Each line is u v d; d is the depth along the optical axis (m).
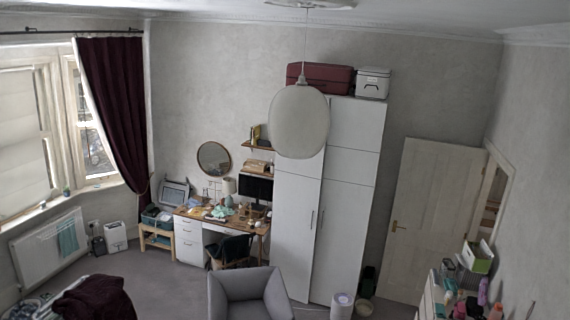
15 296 3.424
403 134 3.589
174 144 4.503
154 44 4.155
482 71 3.184
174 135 4.461
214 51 3.947
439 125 3.452
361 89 3.080
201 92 4.155
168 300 3.744
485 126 3.319
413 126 3.534
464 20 2.257
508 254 2.274
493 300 2.375
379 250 4.069
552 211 1.779
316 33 3.549
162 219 4.377
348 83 3.137
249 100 3.998
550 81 2.026
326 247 3.582
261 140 3.936
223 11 3.533
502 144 2.770
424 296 2.842
